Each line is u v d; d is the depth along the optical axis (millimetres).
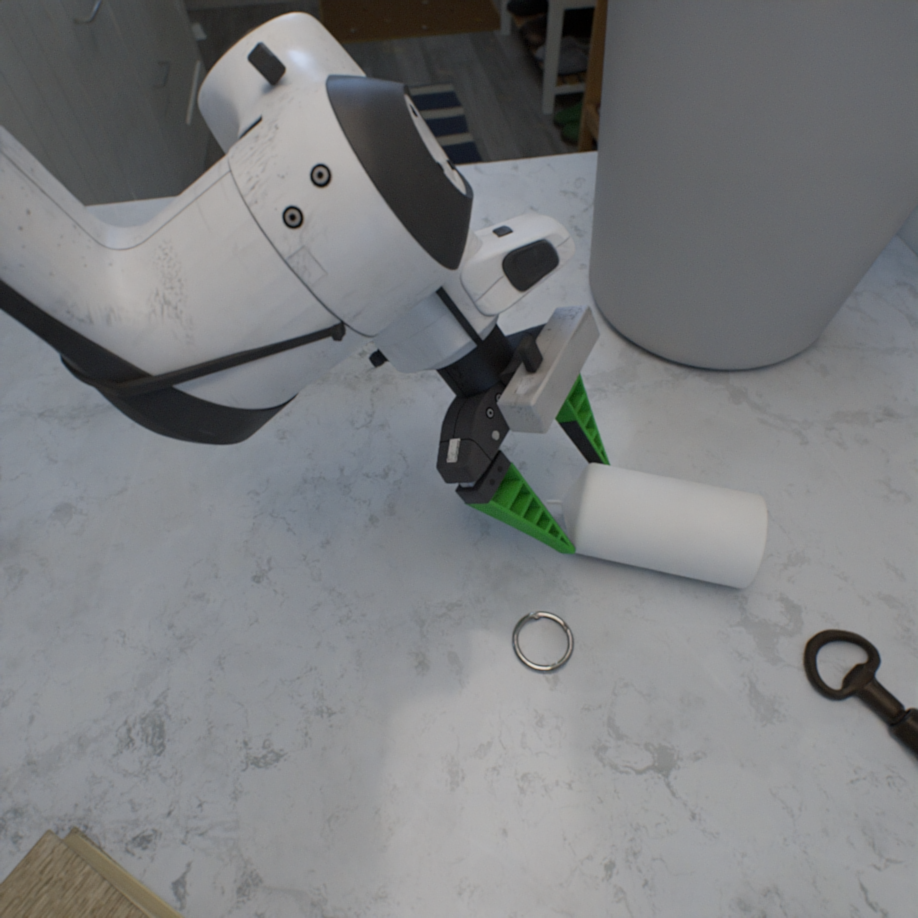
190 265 242
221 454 561
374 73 2825
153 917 345
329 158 225
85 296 235
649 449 555
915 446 552
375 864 377
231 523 519
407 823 389
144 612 474
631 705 428
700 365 596
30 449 568
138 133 1679
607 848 379
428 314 346
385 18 3185
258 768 409
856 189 430
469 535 508
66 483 545
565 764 407
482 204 785
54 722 428
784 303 520
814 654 437
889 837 380
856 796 393
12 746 420
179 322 247
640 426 571
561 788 399
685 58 404
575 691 434
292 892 369
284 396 289
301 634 462
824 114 388
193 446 567
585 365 617
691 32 391
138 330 245
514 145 2432
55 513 528
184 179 2043
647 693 432
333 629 463
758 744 412
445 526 513
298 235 233
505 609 470
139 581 489
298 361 267
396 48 2979
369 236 234
